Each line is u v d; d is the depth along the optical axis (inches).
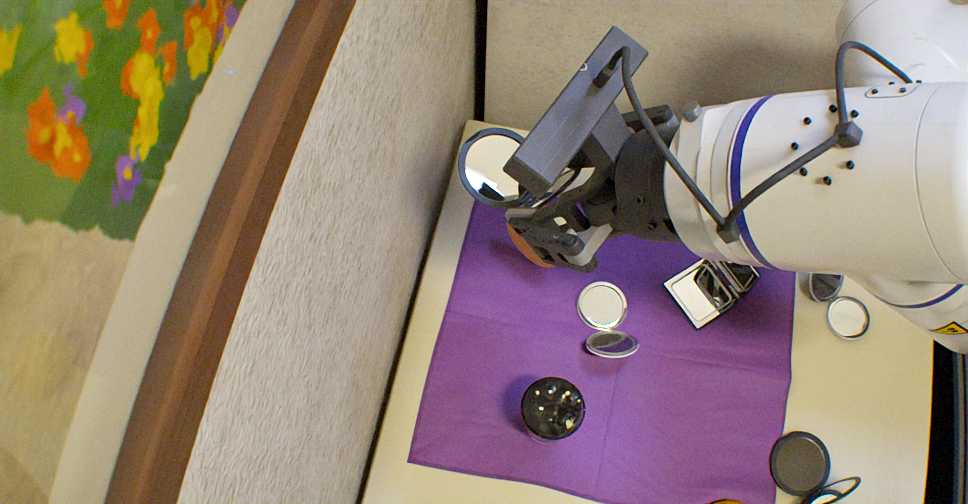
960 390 54.59
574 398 29.13
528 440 31.71
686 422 32.04
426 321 33.72
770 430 31.90
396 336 33.89
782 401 32.40
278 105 12.48
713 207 16.22
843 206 14.21
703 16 31.47
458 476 31.12
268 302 16.75
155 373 10.61
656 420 32.07
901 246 13.57
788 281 34.67
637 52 20.32
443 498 30.75
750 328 33.72
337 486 27.66
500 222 35.60
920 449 31.51
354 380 27.15
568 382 29.53
